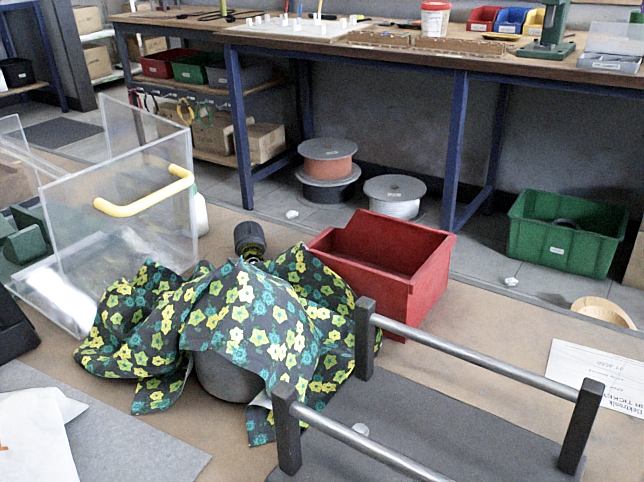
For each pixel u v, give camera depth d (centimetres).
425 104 250.2
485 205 248.3
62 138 361.3
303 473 39.6
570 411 45.4
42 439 37.2
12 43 424.0
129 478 40.7
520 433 42.2
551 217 229.1
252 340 42.2
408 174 272.9
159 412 46.6
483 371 49.7
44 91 430.2
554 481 38.5
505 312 57.0
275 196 275.3
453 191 192.6
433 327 55.3
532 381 37.3
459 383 48.5
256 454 42.6
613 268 210.6
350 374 49.8
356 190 276.8
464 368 50.1
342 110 277.7
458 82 173.3
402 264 62.7
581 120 215.3
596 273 202.8
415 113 255.2
